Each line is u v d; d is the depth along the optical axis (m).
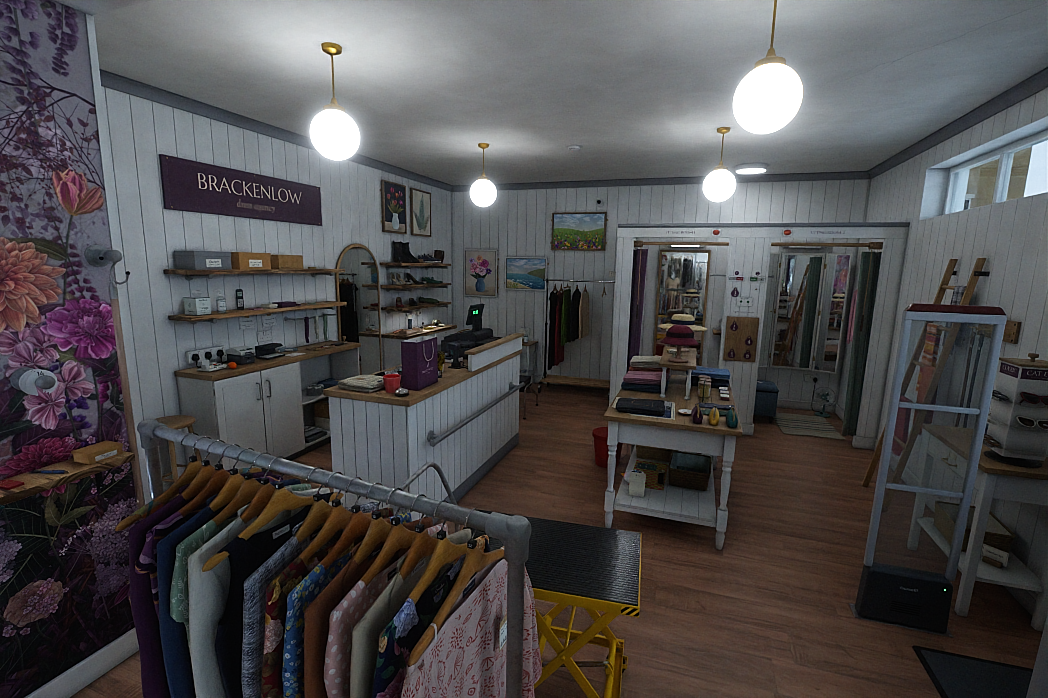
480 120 3.796
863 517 3.381
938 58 2.492
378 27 2.309
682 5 2.061
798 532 3.176
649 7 2.084
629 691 1.958
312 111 3.631
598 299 6.636
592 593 1.591
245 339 4.011
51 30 1.667
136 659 2.053
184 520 1.249
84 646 1.909
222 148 3.684
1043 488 2.222
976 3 1.967
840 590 2.599
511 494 3.640
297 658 0.979
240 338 3.965
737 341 4.926
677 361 3.442
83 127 1.781
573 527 1.995
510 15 2.177
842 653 2.166
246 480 1.268
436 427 3.131
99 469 1.775
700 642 2.224
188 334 3.548
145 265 3.230
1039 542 2.427
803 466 4.252
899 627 2.329
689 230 4.920
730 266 4.849
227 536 1.160
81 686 1.894
